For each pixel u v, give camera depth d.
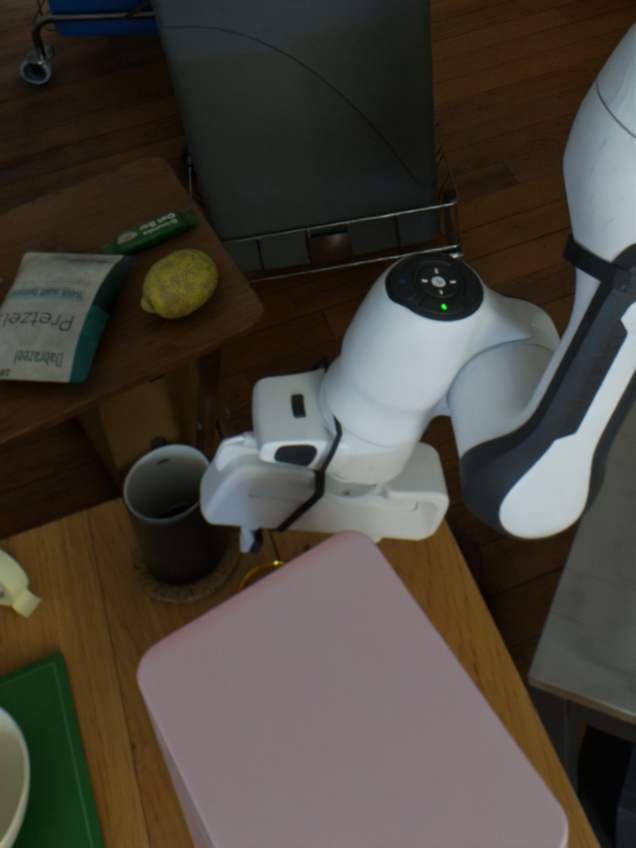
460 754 0.735
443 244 2.504
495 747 0.737
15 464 2.136
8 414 1.384
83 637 1.072
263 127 2.128
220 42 2.023
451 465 2.062
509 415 0.866
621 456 1.304
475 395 0.900
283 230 2.262
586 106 0.838
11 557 1.143
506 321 0.917
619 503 1.258
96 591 1.107
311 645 0.799
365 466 0.934
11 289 1.495
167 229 1.593
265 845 0.702
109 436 1.958
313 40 2.038
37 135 2.922
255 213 2.232
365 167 2.213
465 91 2.931
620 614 1.159
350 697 0.768
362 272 2.456
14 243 1.621
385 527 1.025
